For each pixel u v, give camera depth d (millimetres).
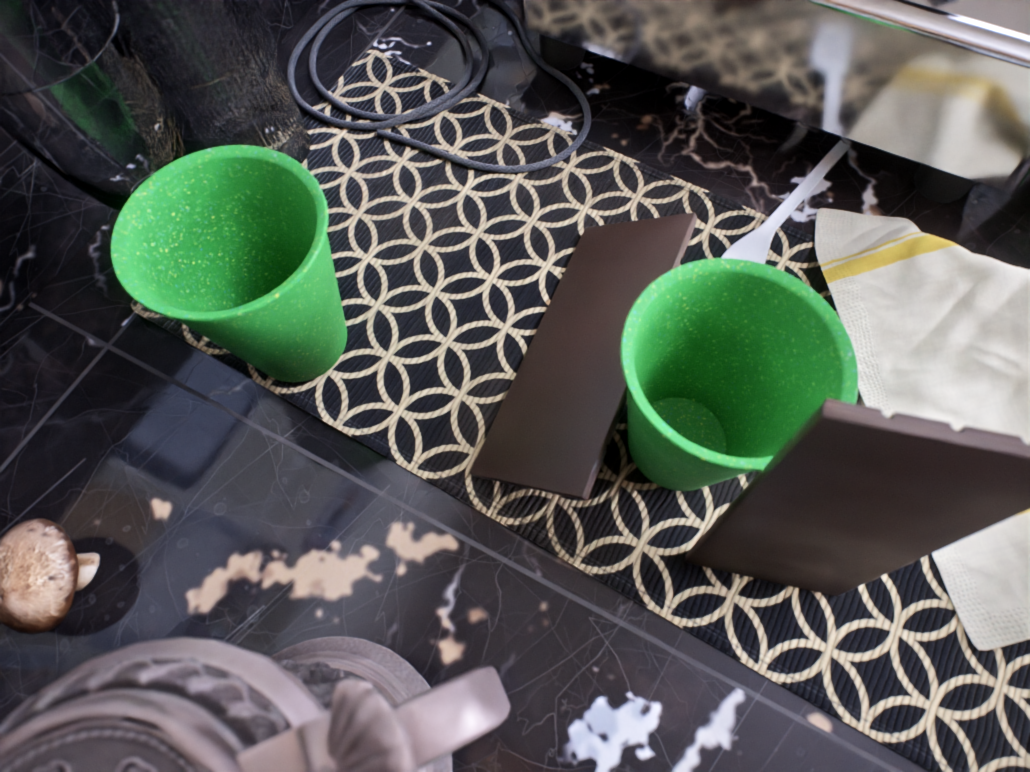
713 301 271
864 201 398
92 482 332
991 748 279
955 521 207
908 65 328
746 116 426
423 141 416
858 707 286
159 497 328
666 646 299
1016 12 319
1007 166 349
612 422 291
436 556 316
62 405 349
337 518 323
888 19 315
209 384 353
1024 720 283
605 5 376
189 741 135
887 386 343
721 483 326
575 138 416
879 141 370
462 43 452
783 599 304
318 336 309
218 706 146
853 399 232
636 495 324
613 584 307
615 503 323
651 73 443
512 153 412
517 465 308
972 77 319
